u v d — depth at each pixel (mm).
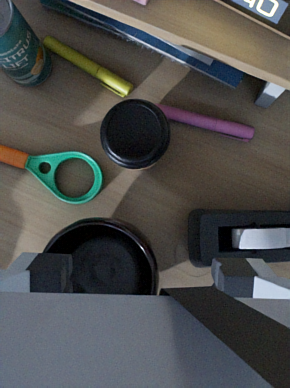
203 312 55
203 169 462
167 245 459
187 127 465
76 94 473
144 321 60
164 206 461
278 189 456
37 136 473
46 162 470
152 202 462
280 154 458
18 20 359
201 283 454
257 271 107
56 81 475
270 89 405
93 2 370
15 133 474
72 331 57
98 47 475
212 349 54
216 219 400
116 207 464
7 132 475
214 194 459
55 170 460
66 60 476
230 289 105
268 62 359
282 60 359
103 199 465
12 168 472
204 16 364
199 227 393
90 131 470
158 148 358
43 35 479
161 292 76
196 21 364
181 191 461
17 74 424
